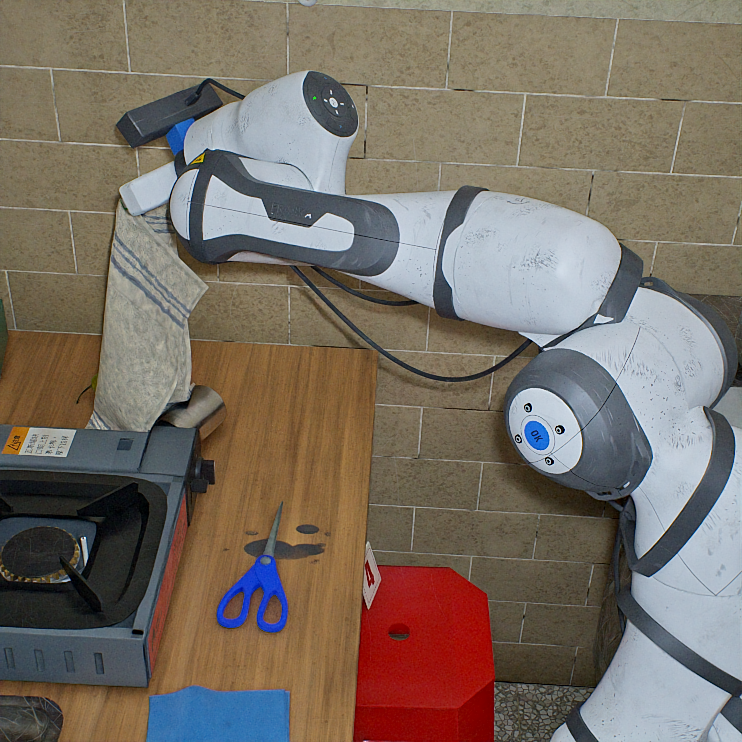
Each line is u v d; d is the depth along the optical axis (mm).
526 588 2103
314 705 1274
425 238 1001
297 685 1294
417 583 1803
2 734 1233
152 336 1456
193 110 1292
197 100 1291
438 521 2021
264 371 1739
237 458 1585
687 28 1521
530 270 943
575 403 883
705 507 896
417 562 2078
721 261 1711
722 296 1734
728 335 986
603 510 1992
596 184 1649
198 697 1259
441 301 1007
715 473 891
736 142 1606
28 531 1355
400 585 1798
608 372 895
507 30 1531
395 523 2028
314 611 1378
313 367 1751
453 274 990
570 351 911
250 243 1078
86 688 1282
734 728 1011
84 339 1787
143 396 1475
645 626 954
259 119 1167
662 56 1542
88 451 1445
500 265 957
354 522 1496
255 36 1550
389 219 1005
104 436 1468
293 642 1341
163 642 1335
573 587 2096
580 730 1000
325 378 1730
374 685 1649
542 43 1539
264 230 1066
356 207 1014
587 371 892
